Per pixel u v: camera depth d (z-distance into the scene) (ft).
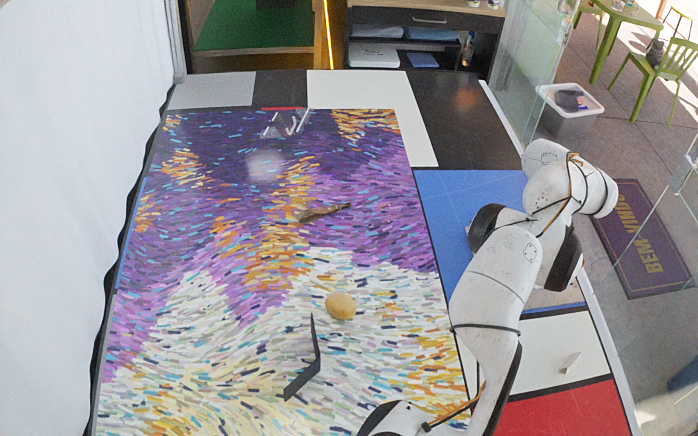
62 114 2.792
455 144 5.287
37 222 2.441
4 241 2.067
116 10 3.665
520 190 4.839
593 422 3.056
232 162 4.797
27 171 2.327
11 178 2.127
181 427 2.871
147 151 6.653
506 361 2.012
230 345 3.383
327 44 11.622
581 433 2.995
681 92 12.541
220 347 3.361
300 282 3.845
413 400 3.191
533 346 3.547
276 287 3.791
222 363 3.270
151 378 3.100
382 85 6.045
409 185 4.747
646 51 14.527
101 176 3.579
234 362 3.288
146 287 3.653
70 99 2.921
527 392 3.257
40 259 2.487
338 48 8.430
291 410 3.071
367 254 4.102
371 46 8.241
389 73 6.284
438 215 4.493
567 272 2.328
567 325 3.696
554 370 3.392
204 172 4.665
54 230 2.683
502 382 1.985
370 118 5.495
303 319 3.605
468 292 2.141
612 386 3.275
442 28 7.092
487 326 2.042
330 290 3.815
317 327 3.566
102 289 3.524
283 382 3.218
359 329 3.582
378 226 4.336
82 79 3.116
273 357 3.352
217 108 5.460
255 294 3.725
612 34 10.544
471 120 5.658
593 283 6.905
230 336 3.436
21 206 2.249
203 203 4.367
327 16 11.887
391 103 5.760
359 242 4.189
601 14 12.684
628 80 12.324
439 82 6.233
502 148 5.320
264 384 3.191
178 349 3.302
